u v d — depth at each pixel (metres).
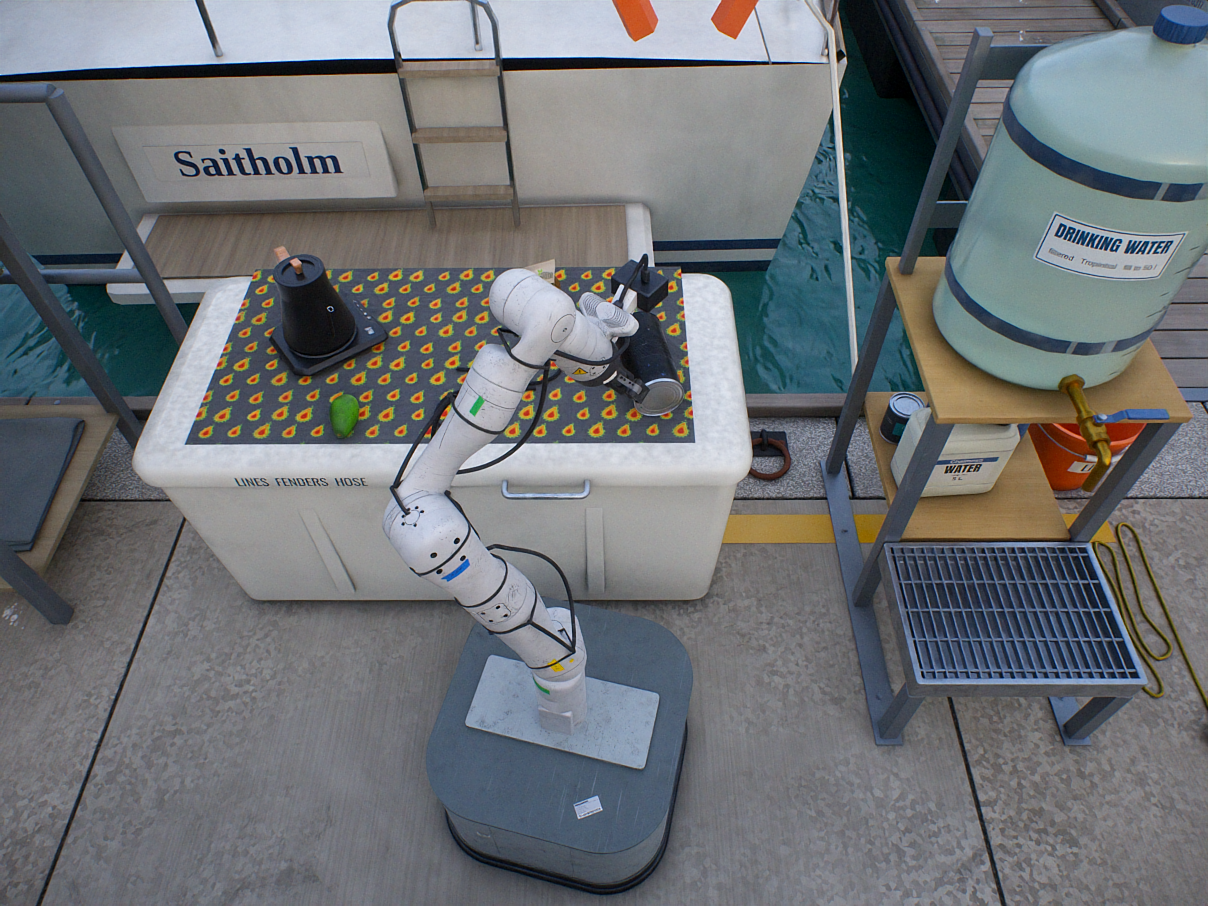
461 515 1.062
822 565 2.182
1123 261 1.317
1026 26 4.013
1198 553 2.188
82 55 2.823
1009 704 1.944
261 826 1.800
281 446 1.663
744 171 3.220
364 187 3.172
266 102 2.886
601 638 1.736
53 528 2.095
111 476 2.397
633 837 1.495
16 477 2.171
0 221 1.877
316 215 3.320
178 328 2.253
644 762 1.567
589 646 1.725
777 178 3.257
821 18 2.742
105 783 1.861
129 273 2.120
